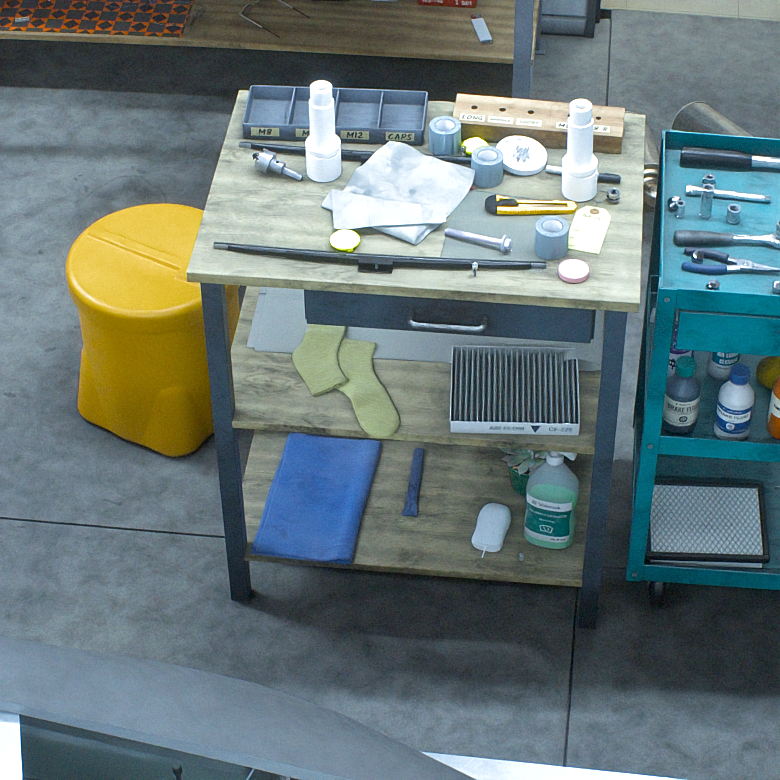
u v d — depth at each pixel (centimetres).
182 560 403.3
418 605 394.4
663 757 367.3
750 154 358.9
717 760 366.5
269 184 351.3
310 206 346.7
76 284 403.6
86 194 487.7
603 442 353.6
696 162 359.2
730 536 384.1
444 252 337.5
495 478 399.3
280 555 384.6
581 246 338.3
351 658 385.1
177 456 422.7
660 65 524.2
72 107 513.7
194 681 223.0
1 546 406.2
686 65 524.2
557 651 385.7
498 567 382.7
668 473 401.2
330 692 379.3
